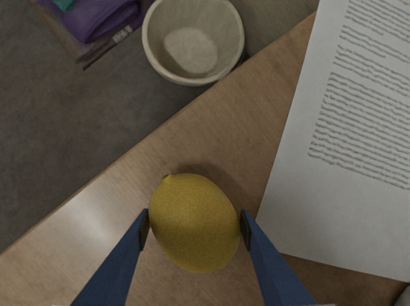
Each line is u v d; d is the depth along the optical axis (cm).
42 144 95.9
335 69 23.8
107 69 98.1
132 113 99.7
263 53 23.1
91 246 21.7
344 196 24.2
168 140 22.3
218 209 18.0
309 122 23.6
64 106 96.5
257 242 15.6
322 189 23.9
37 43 94.6
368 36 24.2
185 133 22.5
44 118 95.7
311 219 23.9
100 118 98.3
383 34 24.4
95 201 21.7
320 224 24.0
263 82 23.2
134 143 100.0
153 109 100.6
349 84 24.0
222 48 96.2
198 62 101.3
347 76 24.0
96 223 21.8
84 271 21.7
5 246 94.9
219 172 22.9
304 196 23.7
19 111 94.5
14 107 94.2
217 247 17.8
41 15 85.4
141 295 22.3
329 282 24.5
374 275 25.1
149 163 22.2
